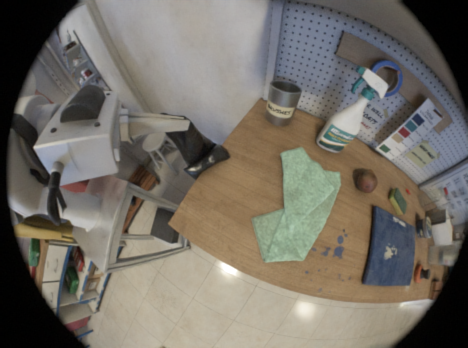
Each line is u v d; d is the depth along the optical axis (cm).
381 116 24.5
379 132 29.0
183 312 62.0
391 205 23.2
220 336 50.2
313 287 17.0
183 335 46.9
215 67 44.7
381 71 14.2
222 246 22.9
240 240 23.5
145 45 38.9
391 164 31.2
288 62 30.9
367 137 34.4
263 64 35.9
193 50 39.0
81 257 41.4
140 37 33.5
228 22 24.6
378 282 12.0
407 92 11.6
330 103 35.0
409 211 20.3
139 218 106.0
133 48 41.2
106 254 21.5
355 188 27.6
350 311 47.3
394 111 19.5
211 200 27.8
